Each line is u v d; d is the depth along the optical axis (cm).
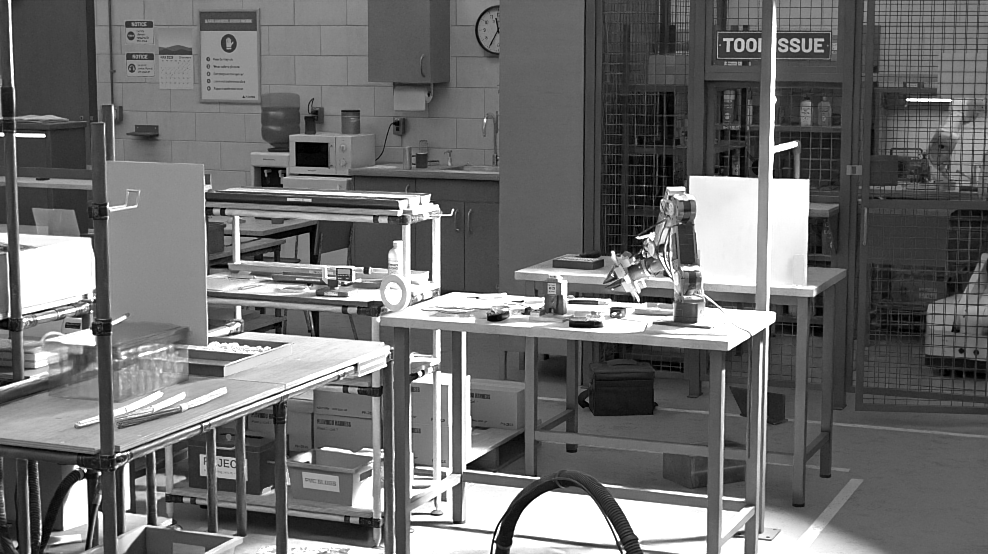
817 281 671.6
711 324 559.4
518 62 887.5
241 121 1233.1
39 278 445.3
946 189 981.9
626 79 866.5
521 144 892.6
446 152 1157.3
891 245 828.5
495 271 1108.6
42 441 356.0
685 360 872.0
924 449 762.1
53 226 760.4
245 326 781.0
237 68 1228.2
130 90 1265.4
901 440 778.7
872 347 1006.6
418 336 1041.5
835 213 825.1
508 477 636.4
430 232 1122.7
